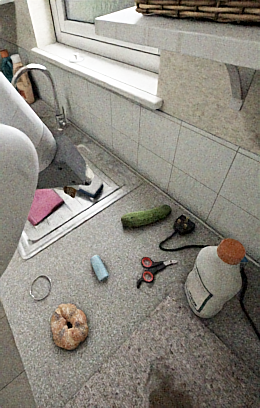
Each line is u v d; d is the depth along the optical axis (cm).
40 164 29.9
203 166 60.4
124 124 82.2
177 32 23.0
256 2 19.1
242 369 44.8
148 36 26.1
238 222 59.1
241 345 48.1
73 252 68.4
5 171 15.7
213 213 65.2
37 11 108.1
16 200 16.6
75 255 67.6
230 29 20.8
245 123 46.7
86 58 95.1
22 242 72.9
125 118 80.0
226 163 54.0
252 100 43.7
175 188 74.5
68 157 32.3
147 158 79.9
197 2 22.7
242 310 52.5
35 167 19.0
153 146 74.1
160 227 70.5
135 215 69.6
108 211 77.5
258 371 44.9
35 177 19.1
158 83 61.2
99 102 89.8
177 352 47.9
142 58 76.7
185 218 69.1
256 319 50.9
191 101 55.1
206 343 48.3
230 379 44.0
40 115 133.4
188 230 66.2
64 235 72.8
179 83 55.6
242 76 42.9
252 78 41.7
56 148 32.3
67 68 93.4
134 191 82.3
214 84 48.5
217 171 57.3
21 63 134.5
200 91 51.9
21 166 17.1
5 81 22.7
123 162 93.9
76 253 68.0
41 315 57.2
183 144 62.7
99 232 72.1
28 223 78.8
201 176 62.6
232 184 55.3
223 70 45.6
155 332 50.9
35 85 146.3
